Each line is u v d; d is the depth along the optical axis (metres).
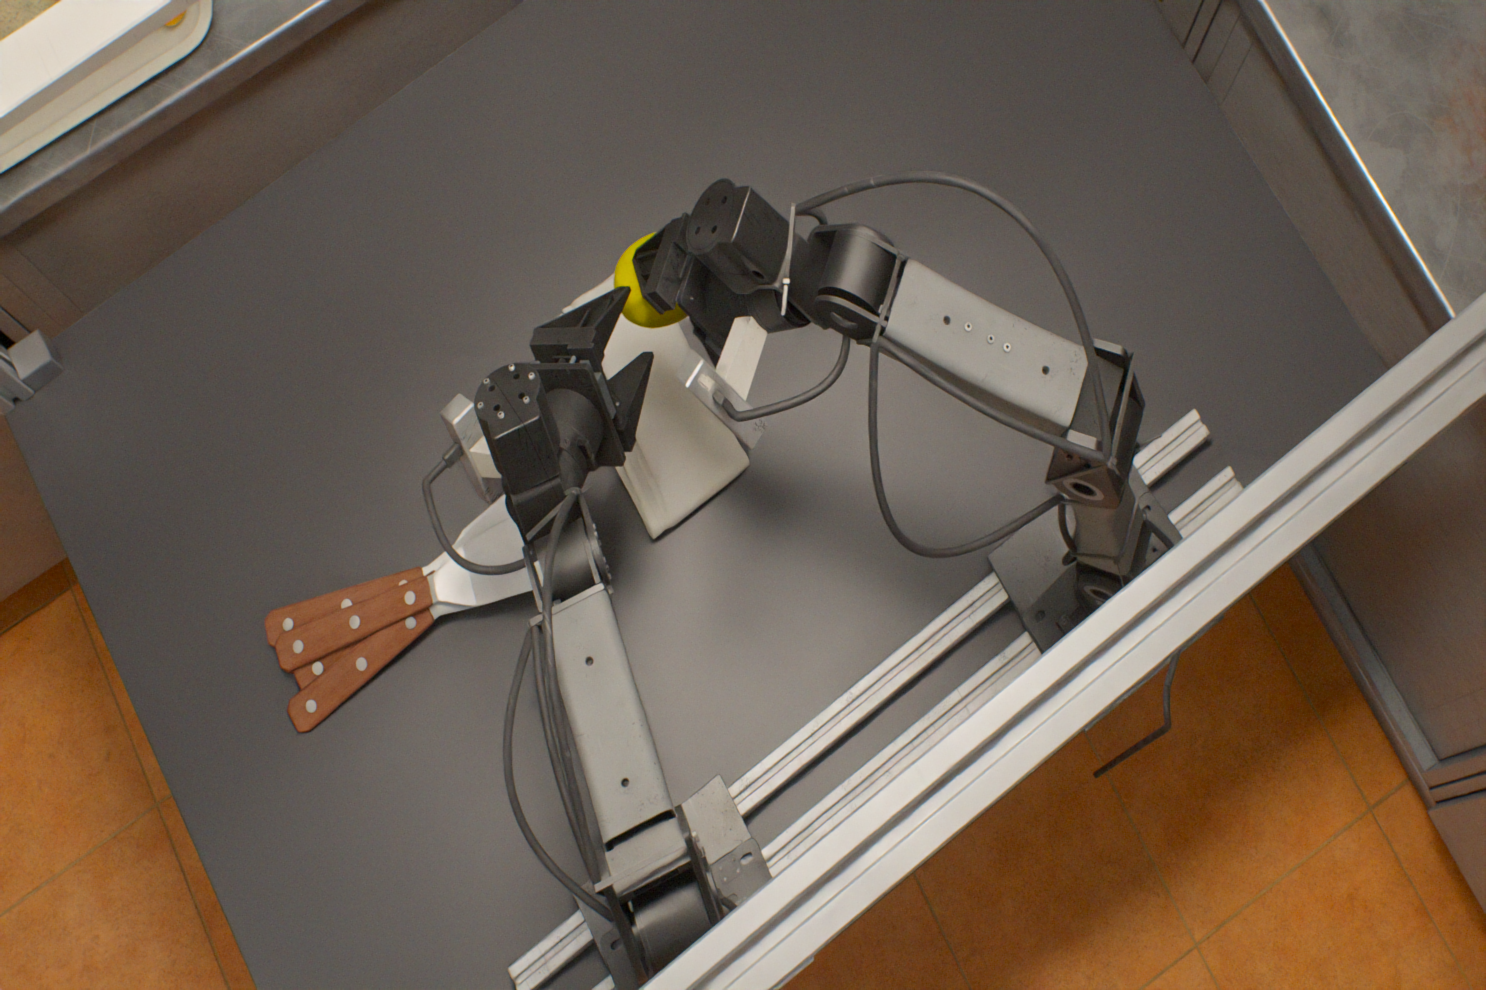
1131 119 1.880
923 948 2.502
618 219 1.859
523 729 1.737
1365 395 0.902
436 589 1.724
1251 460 1.793
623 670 1.280
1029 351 1.301
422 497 1.792
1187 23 2.075
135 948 2.513
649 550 1.777
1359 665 2.433
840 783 1.722
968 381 1.299
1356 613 2.422
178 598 1.770
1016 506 1.784
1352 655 2.442
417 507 1.790
